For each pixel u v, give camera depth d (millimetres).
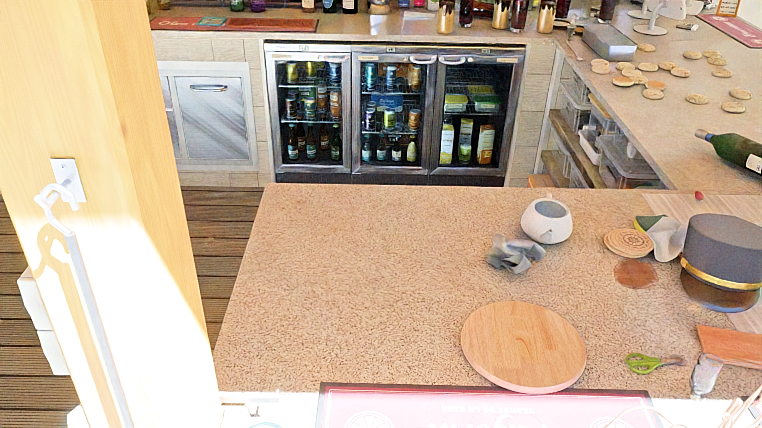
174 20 3157
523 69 3133
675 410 1093
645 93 2363
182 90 3209
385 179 3513
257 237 1527
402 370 1162
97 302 687
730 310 1312
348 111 3262
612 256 1483
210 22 3115
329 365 1170
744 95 2358
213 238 3112
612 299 1348
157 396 775
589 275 1419
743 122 2177
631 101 2328
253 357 1185
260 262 1440
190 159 3439
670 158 1930
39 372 2333
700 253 1350
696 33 3121
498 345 1194
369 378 1144
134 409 790
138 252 648
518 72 3135
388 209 1648
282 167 3455
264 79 3173
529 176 3382
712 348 1209
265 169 3472
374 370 1161
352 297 1339
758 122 2180
